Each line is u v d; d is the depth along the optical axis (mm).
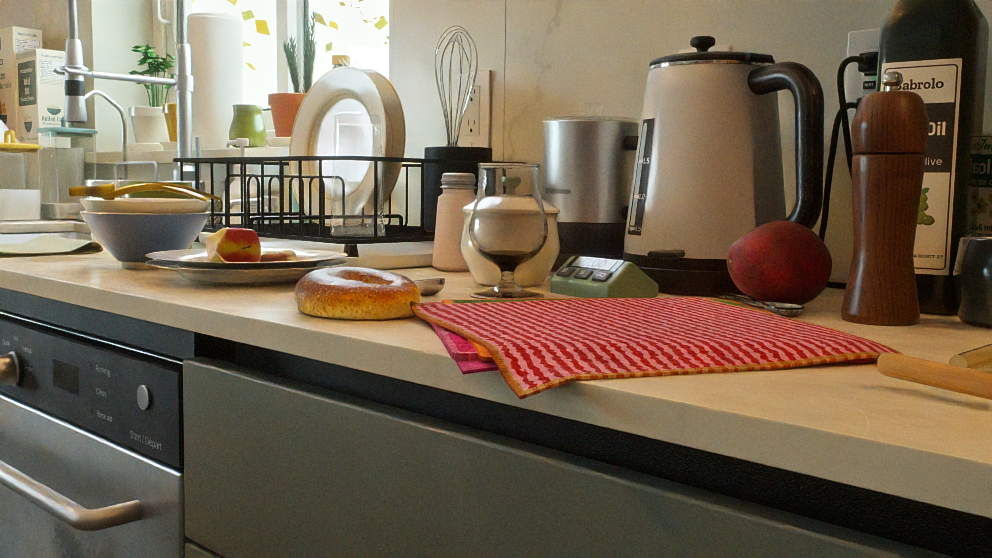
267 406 700
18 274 991
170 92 2385
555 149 1042
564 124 1030
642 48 1207
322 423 653
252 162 1424
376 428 612
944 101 737
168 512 816
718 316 649
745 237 778
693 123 873
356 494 631
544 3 1315
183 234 1036
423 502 584
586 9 1265
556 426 572
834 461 387
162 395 812
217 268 874
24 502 1047
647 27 1200
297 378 760
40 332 993
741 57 871
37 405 1006
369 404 631
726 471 493
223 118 2003
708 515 443
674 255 829
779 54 1080
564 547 506
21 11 2625
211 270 849
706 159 869
